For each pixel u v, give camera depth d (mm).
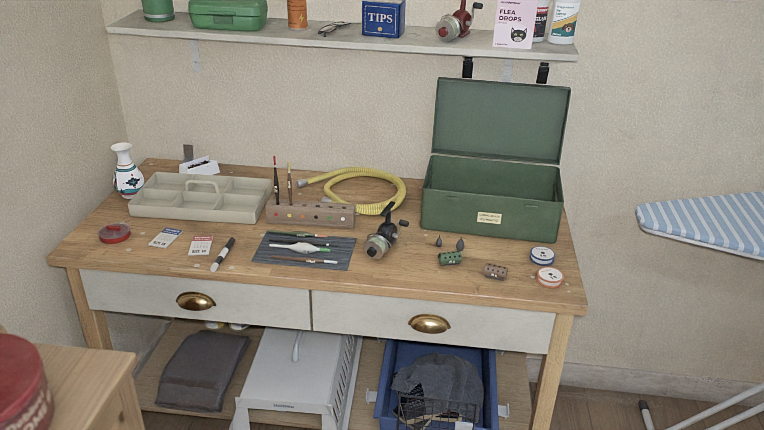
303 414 1941
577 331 2228
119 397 1157
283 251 1615
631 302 2140
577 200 1973
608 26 1705
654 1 1661
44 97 1622
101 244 1628
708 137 1825
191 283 1585
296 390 1812
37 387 994
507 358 2168
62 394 1098
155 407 1953
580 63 1762
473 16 1627
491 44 1622
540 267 1587
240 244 1643
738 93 1754
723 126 1804
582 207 1983
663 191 1924
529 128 1809
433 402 1704
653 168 1891
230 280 1550
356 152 1980
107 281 1614
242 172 1985
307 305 1577
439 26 1614
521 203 1633
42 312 1687
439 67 1813
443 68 1814
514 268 1581
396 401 1977
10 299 1558
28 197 1592
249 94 1925
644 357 2250
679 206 1708
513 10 1555
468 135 1844
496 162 1812
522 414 1962
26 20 1536
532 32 1572
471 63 1730
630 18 1688
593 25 1708
